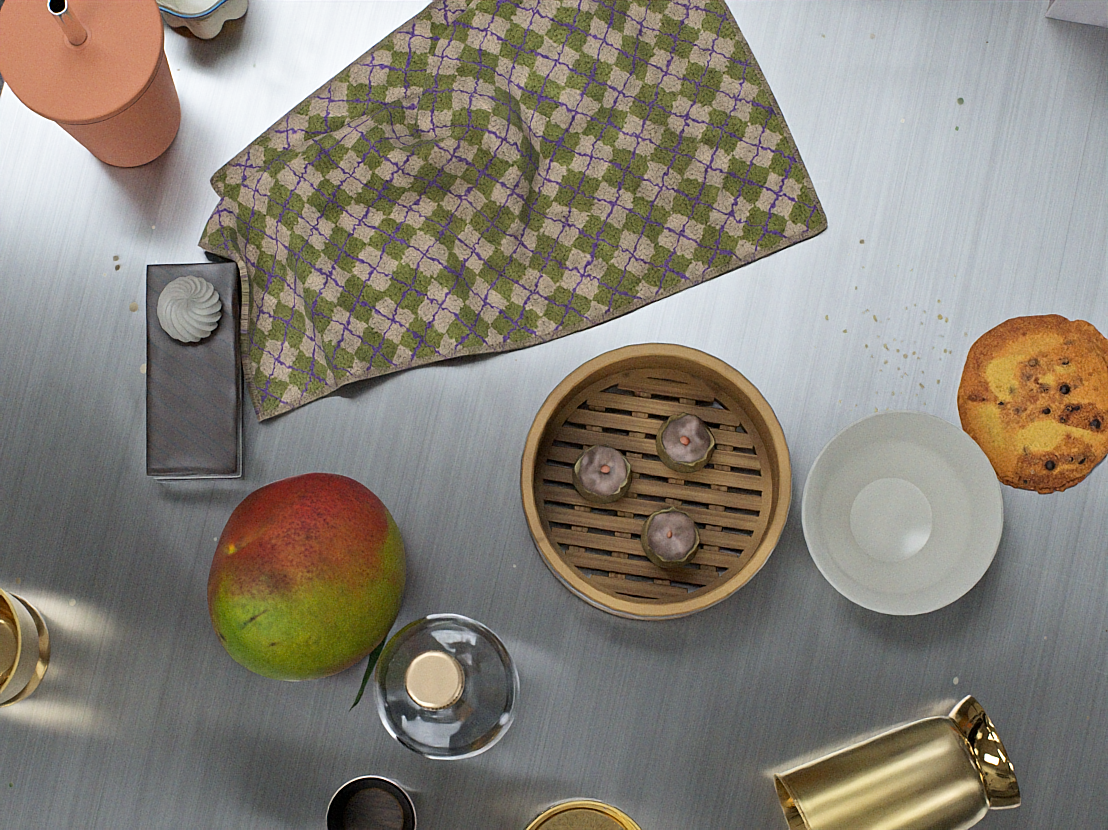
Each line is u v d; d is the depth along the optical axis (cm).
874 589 151.7
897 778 146.0
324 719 153.5
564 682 153.8
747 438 154.3
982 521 151.0
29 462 155.3
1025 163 157.5
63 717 153.5
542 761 153.2
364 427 155.6
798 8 158.7
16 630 152.7
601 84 156.0
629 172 156.9
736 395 152.3
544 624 154.2
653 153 157.1
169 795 153.0
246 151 157.1
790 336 156.3
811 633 154.2
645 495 155.1
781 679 153.8
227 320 152.1
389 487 155.1
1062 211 157.2
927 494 154.5
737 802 153.0
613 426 154.4
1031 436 154.2
